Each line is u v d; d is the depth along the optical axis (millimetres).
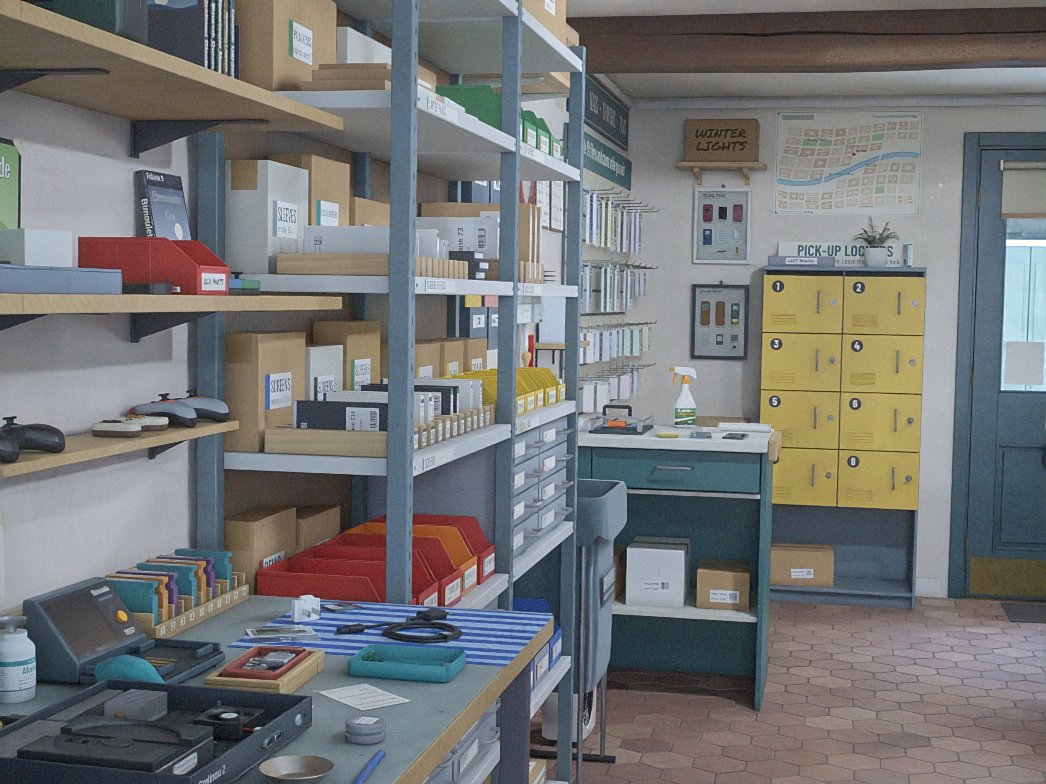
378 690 1868
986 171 7003
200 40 2172
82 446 1974
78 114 2128
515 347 3206
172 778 1406
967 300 7038
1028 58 4946
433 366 3450
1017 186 6961
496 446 3208
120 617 1984
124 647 1960
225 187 2529
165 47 2184
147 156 2342
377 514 3312
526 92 4376
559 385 3874
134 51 1671
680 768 4482
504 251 3178
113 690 1737
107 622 1961
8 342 1968
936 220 7060
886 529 7175
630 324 6825
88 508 2189
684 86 6892
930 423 7124
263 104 2052
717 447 5045
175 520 2478
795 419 6888
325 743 1647
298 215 2662
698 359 7335
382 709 1786
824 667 5750
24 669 1791
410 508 2458
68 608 1912
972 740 4820
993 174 6998
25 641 1800
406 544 2445
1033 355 7027
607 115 6611
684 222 7308
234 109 2114
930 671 5715
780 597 7000
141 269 1985
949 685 5512
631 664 5684
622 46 5206
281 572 2541
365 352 3095
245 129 2372
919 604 6982
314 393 2800
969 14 4962
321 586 2528
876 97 7082
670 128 7294
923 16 4991
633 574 5283
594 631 4151
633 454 5134
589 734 4815
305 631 2172
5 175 1943
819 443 6872
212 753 1544
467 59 3725
